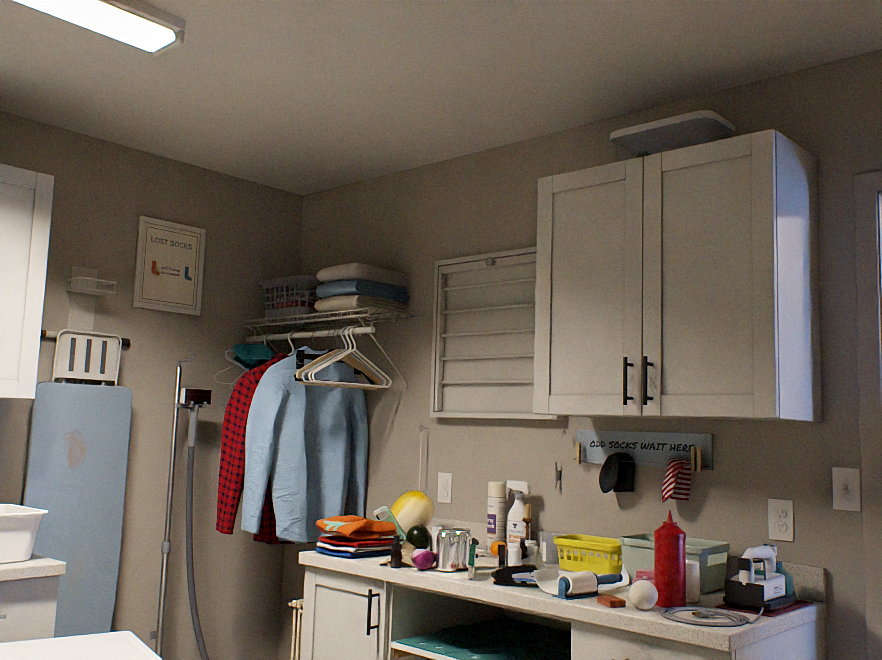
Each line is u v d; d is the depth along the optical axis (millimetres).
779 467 2496
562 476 2990
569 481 2968
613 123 3007
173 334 3612
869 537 2305
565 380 2645
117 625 3368
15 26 2472
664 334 2437
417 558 2626
